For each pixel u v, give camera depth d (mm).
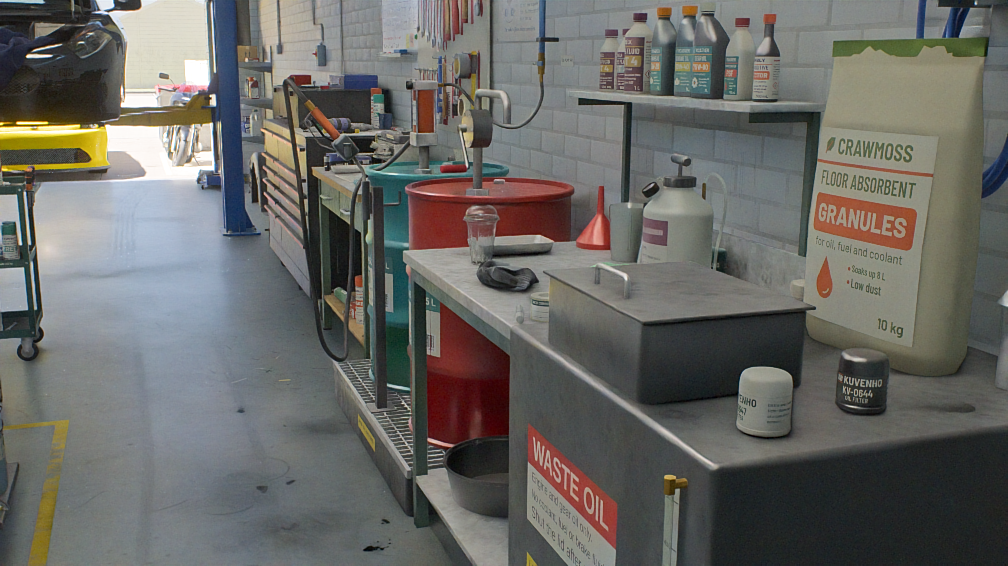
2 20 7332
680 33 2734
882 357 1561
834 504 1444
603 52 3154
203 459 3903
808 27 2470
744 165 2769
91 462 3867
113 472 3775
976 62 1653
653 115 3232
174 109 8436
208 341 5534
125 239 8636
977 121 1670
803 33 2488
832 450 1430
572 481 1830
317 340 5567
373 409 3937
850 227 1857
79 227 9233
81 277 7128
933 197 1701
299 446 4040
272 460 3897
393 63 6354
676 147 3107
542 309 2306
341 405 4453
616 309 1648
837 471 1433
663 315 1598
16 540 3238
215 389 4730
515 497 2129
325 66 8512
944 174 1687
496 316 2374
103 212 10140
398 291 4075
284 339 5583
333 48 8171
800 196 2542
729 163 2838
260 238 8726
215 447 4024
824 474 1427
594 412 1719
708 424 1524
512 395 2105
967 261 1722
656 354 1589
